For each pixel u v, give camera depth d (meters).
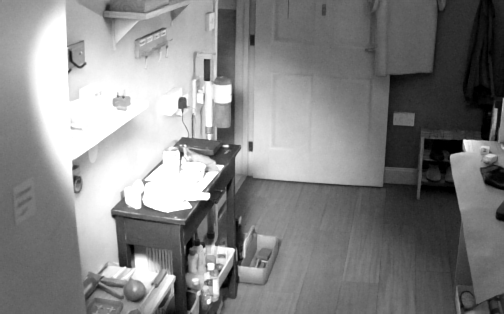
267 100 4.385
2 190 1.027
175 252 2.120
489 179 2.397
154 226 2.120
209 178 2.462
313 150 4.412
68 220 1.272
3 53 1.034
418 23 4.250
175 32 2.791
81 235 1.916
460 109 4.424
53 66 1.212
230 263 2.797
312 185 4.409
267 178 4.451
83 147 1.526
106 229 2.107
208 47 3.307
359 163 4.408
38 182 1.153
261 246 3.428
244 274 3.073
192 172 2.372
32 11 1.126
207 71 3.076
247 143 4.478
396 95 4.449
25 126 1.109
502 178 2.406
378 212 4.018
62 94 1.251
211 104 3.094
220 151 2.775
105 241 2.096
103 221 2.084
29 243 1.110
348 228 3.773
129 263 2.161
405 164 4.500
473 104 4.327
